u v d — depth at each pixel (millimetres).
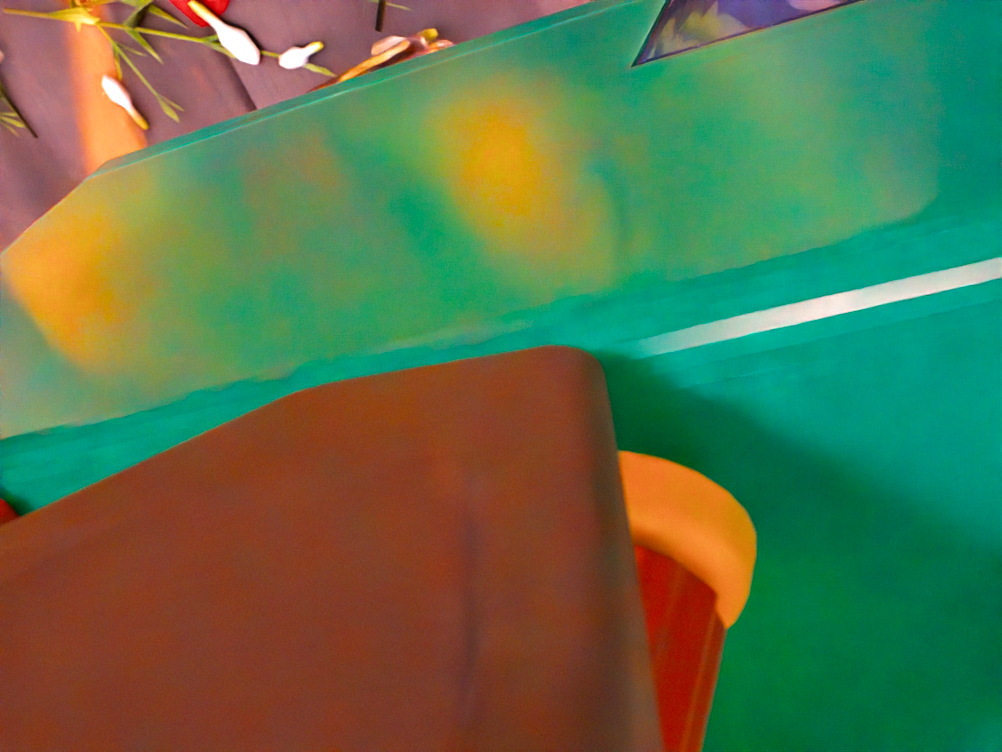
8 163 441
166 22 368
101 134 411
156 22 370
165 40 373
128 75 389
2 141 435
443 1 324
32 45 399
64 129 417
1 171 445
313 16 345
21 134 428
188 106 386
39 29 393
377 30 333
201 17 359
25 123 421
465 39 328
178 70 378
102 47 386
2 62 410
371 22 338
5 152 438
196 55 372
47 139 424
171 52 375
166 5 364
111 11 375
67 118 413
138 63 384
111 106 401
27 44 399
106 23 375
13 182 446
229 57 368
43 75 405
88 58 392
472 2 320
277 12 349
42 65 402
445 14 326
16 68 409
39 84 409
